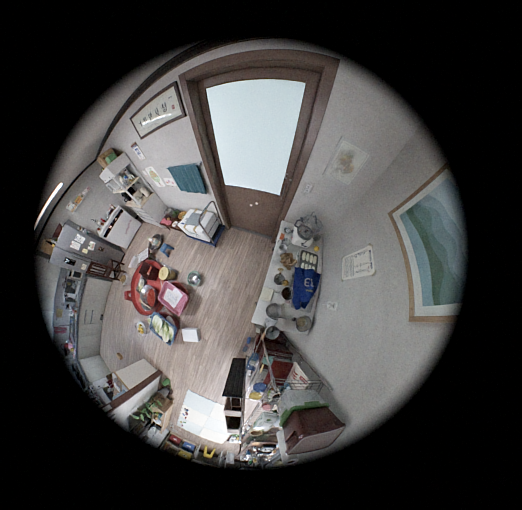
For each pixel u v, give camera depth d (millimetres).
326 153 427
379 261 345
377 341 187
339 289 630
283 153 631
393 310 184
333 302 627
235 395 443
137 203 1253
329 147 382
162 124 356
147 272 1560
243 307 1479
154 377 663
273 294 895
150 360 926
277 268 987
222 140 630
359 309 384
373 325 252
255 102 302
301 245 1034
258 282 1627
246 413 618
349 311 452
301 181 713
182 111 293
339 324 480
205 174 927
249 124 469
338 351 363
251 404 731
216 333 1308
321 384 288
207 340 1252
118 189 897
